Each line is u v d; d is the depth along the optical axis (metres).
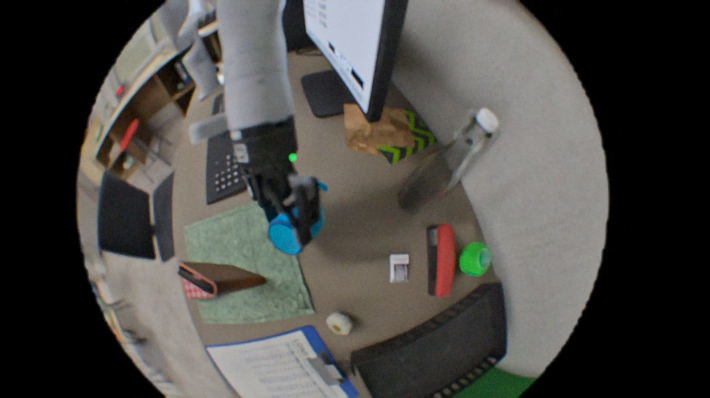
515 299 0.244
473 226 0.363
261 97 0.139
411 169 0.407
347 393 0.232
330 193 0.385
